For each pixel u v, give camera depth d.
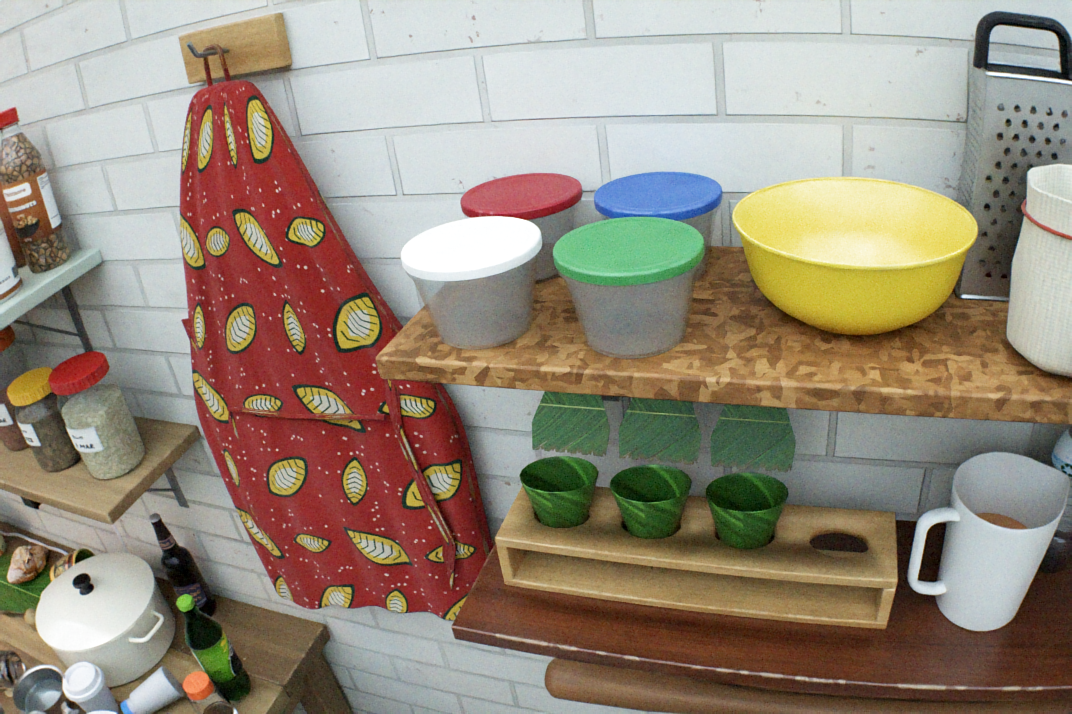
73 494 1.017
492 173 0.786
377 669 1.350
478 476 1.009
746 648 0.723
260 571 1.304
